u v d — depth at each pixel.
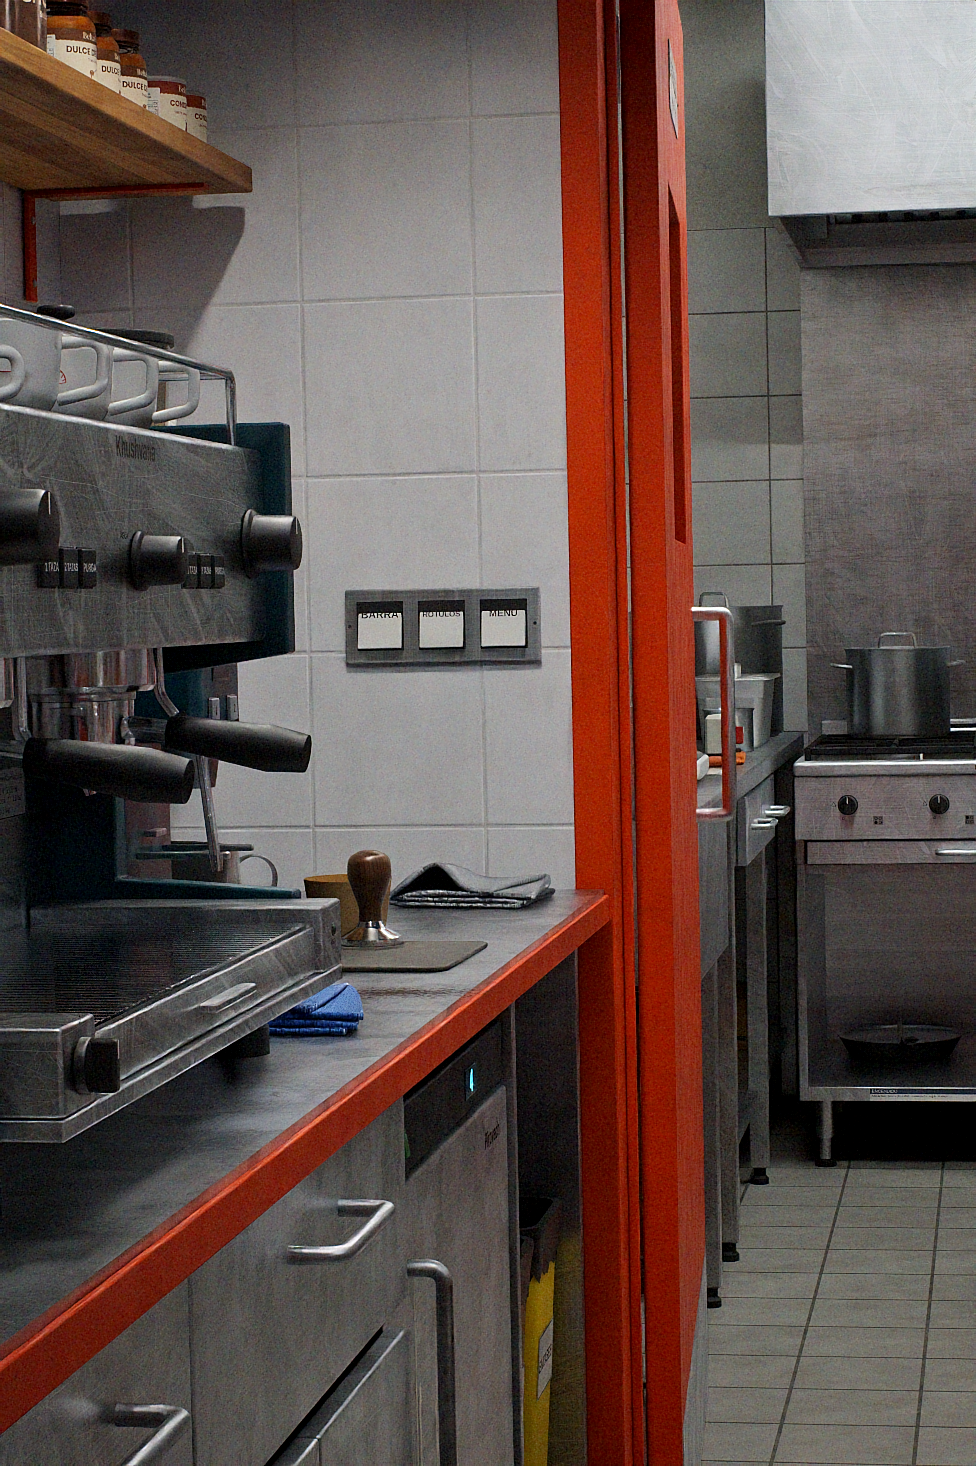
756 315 7.137
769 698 6.559
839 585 7.130
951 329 7.061
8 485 1.632
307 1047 2.213
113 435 1.828
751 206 7.128
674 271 4.222
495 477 3.395
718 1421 4.458
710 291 7.153
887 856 6.308
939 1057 6.706
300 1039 2.254
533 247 3.376
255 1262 1.831
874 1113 7.082
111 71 3.039
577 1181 3.371
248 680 3.452
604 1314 3.408
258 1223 1.840
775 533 7.153
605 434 3.368
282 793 3.451
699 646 6.828
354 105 3.403
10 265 3.287
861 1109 7.141
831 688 7.144
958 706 7.096
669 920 3.517
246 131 3.424
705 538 7.181
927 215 6.940
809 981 6.461
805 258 7.021
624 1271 3.431
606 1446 3.414
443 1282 2.363
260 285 3.429
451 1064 2.648
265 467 2.204
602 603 3.373
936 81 6.063
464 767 3.415
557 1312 3.381
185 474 1.989
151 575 1.863
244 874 3.463
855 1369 4.740
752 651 6.842
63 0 2.922
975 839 6.292
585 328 3.362
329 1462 2.022
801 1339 4.941
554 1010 3.367
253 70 3.420
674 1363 3.539
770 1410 4.512
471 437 3.397
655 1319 3.539
